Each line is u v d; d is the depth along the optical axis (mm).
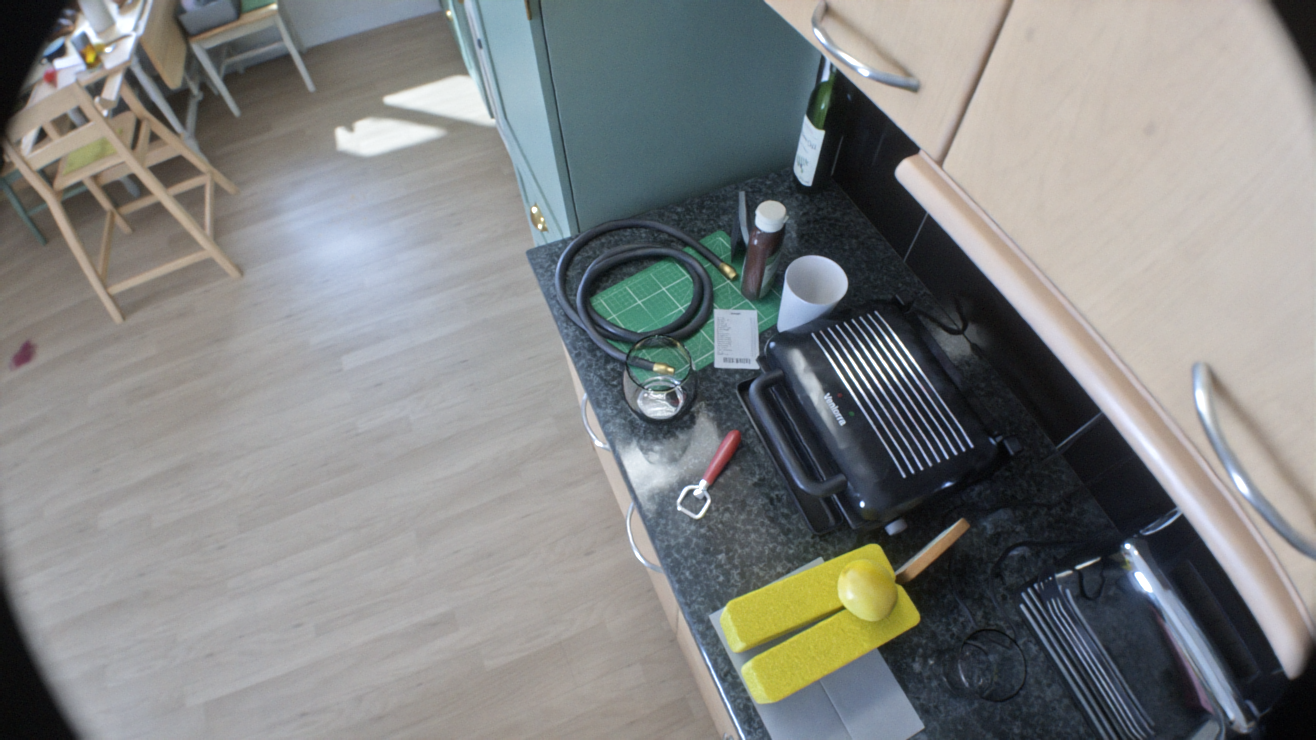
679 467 863
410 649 1551
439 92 2815
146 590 1603
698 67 964
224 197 2463
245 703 1460
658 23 871
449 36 3083
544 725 1462
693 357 957
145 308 2150
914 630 746
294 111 2771
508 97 1332
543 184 1307
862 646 645
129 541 1678
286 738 1422
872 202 1082
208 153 2627
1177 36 268
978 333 949
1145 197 322
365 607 1606
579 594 1632
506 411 1924
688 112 1031
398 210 2397
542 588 1640
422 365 2014
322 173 2525
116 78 1762
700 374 943
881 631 653
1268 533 307
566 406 1934
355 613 1596
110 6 2063
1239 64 243
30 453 1820
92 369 2005
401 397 1950
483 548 1697
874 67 495
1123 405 375
